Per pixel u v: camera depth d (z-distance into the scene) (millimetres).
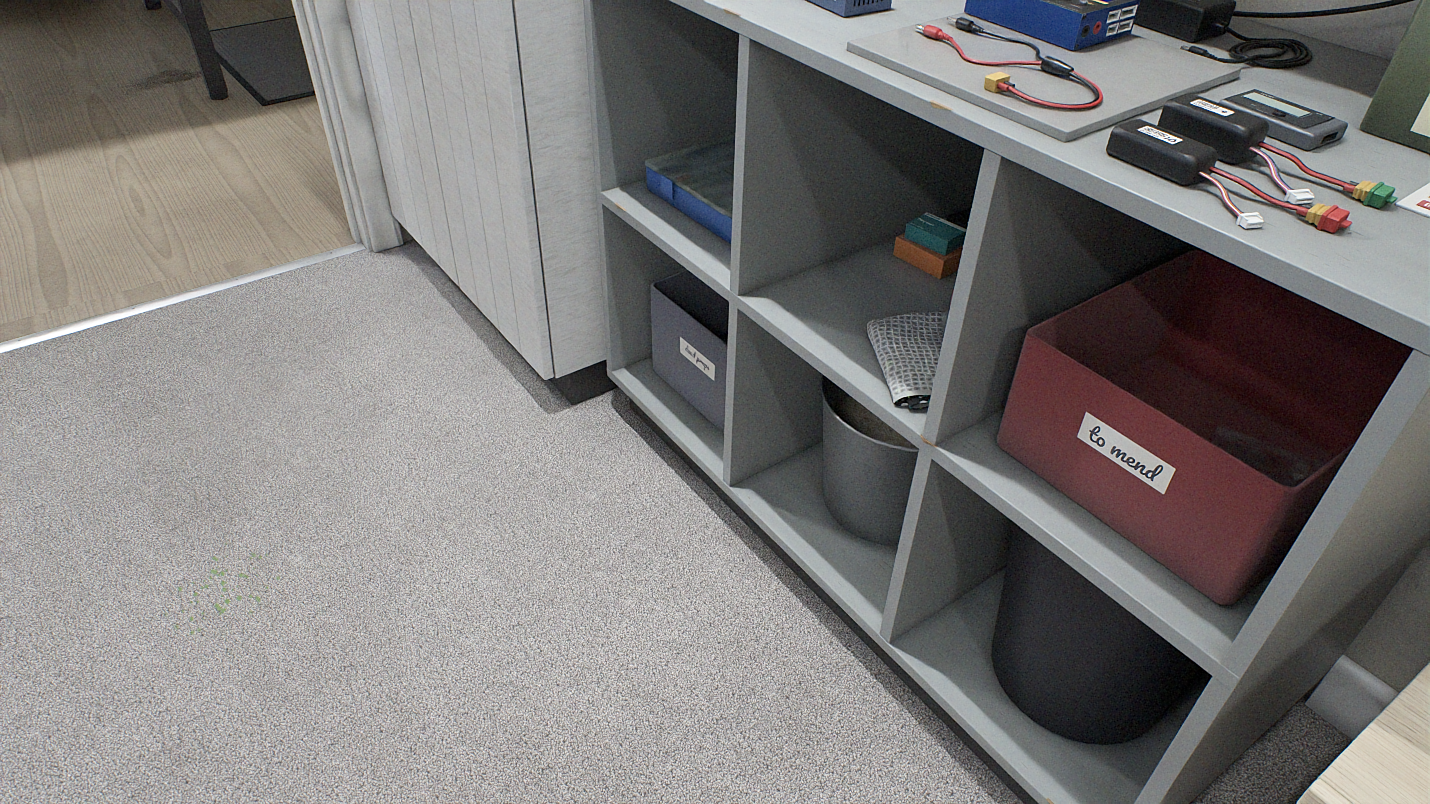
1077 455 861
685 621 1289
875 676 1226
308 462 1519
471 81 1350
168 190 2233
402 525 1416
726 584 1340
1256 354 974
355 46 1766
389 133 1789
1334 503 626
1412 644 1077
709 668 1231
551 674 1219
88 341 1761
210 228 2097
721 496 1466
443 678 1211
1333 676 1159
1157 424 777
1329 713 1182
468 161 1482
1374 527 726
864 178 1176
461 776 1108
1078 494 877
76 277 1931
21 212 2137
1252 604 798
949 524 1073
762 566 1368
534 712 1176
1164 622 783
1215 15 907
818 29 926
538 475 1506
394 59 1602
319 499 1455
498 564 1361
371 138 1889
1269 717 1036
